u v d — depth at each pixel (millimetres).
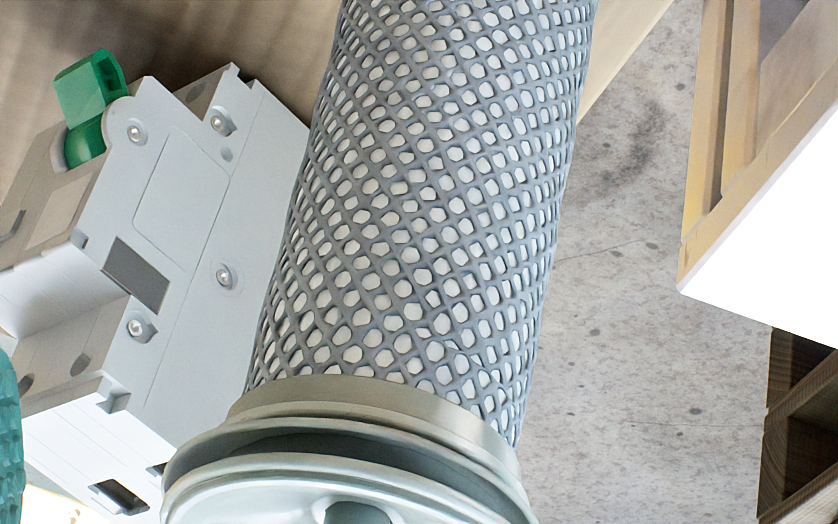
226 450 215
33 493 1071
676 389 1963
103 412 308
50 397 314
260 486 202
